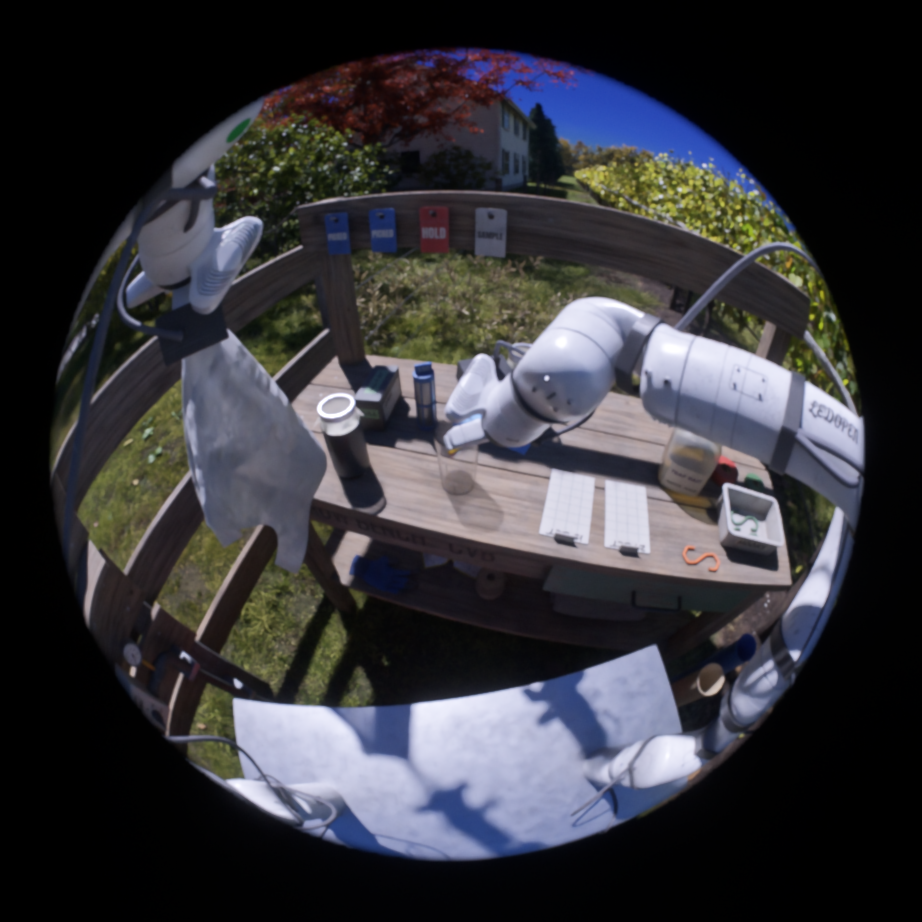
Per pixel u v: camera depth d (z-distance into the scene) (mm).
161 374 653
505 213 648
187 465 1952
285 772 448
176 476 1882
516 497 744
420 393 809
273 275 952
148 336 3774
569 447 843
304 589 1432
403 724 567
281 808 214
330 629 1319
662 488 748
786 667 147
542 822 382
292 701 1084
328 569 1150
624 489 746
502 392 378
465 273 4064
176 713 630
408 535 792
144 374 598
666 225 569
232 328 857
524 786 461
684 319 240
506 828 379
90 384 71
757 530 638
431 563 1222
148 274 181
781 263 1113
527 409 329
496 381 433
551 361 254
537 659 1239
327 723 555
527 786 460
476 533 685
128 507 1698
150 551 671
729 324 3572
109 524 1565
